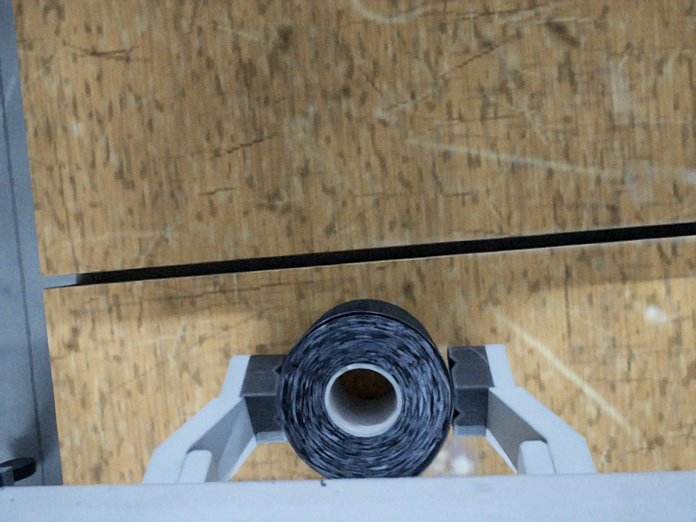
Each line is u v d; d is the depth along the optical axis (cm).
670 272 16.4
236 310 17.3
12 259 111.5
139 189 17.3
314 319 17.2
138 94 17.2
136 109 17.2
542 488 10.6
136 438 17.7
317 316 17.1
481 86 16.5
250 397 14.5
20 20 17.3
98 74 17.2
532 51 16.4
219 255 17.2
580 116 16.4
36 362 112.1
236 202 17.1
